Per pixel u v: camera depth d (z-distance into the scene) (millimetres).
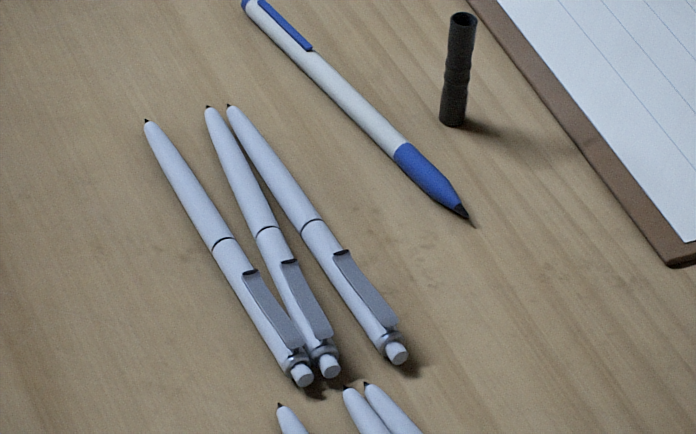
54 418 653
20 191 734
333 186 748
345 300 697
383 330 680
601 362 689
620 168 762
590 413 671
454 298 708
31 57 793
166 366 674
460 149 769
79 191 736
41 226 721
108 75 788
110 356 675
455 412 667
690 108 791
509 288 714
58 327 684
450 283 713
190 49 804
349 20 826
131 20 816
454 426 663
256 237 715
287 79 794
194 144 760
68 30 808
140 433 651
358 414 655
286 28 802
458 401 671
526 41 818
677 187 755
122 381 667
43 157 749
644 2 843
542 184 757
